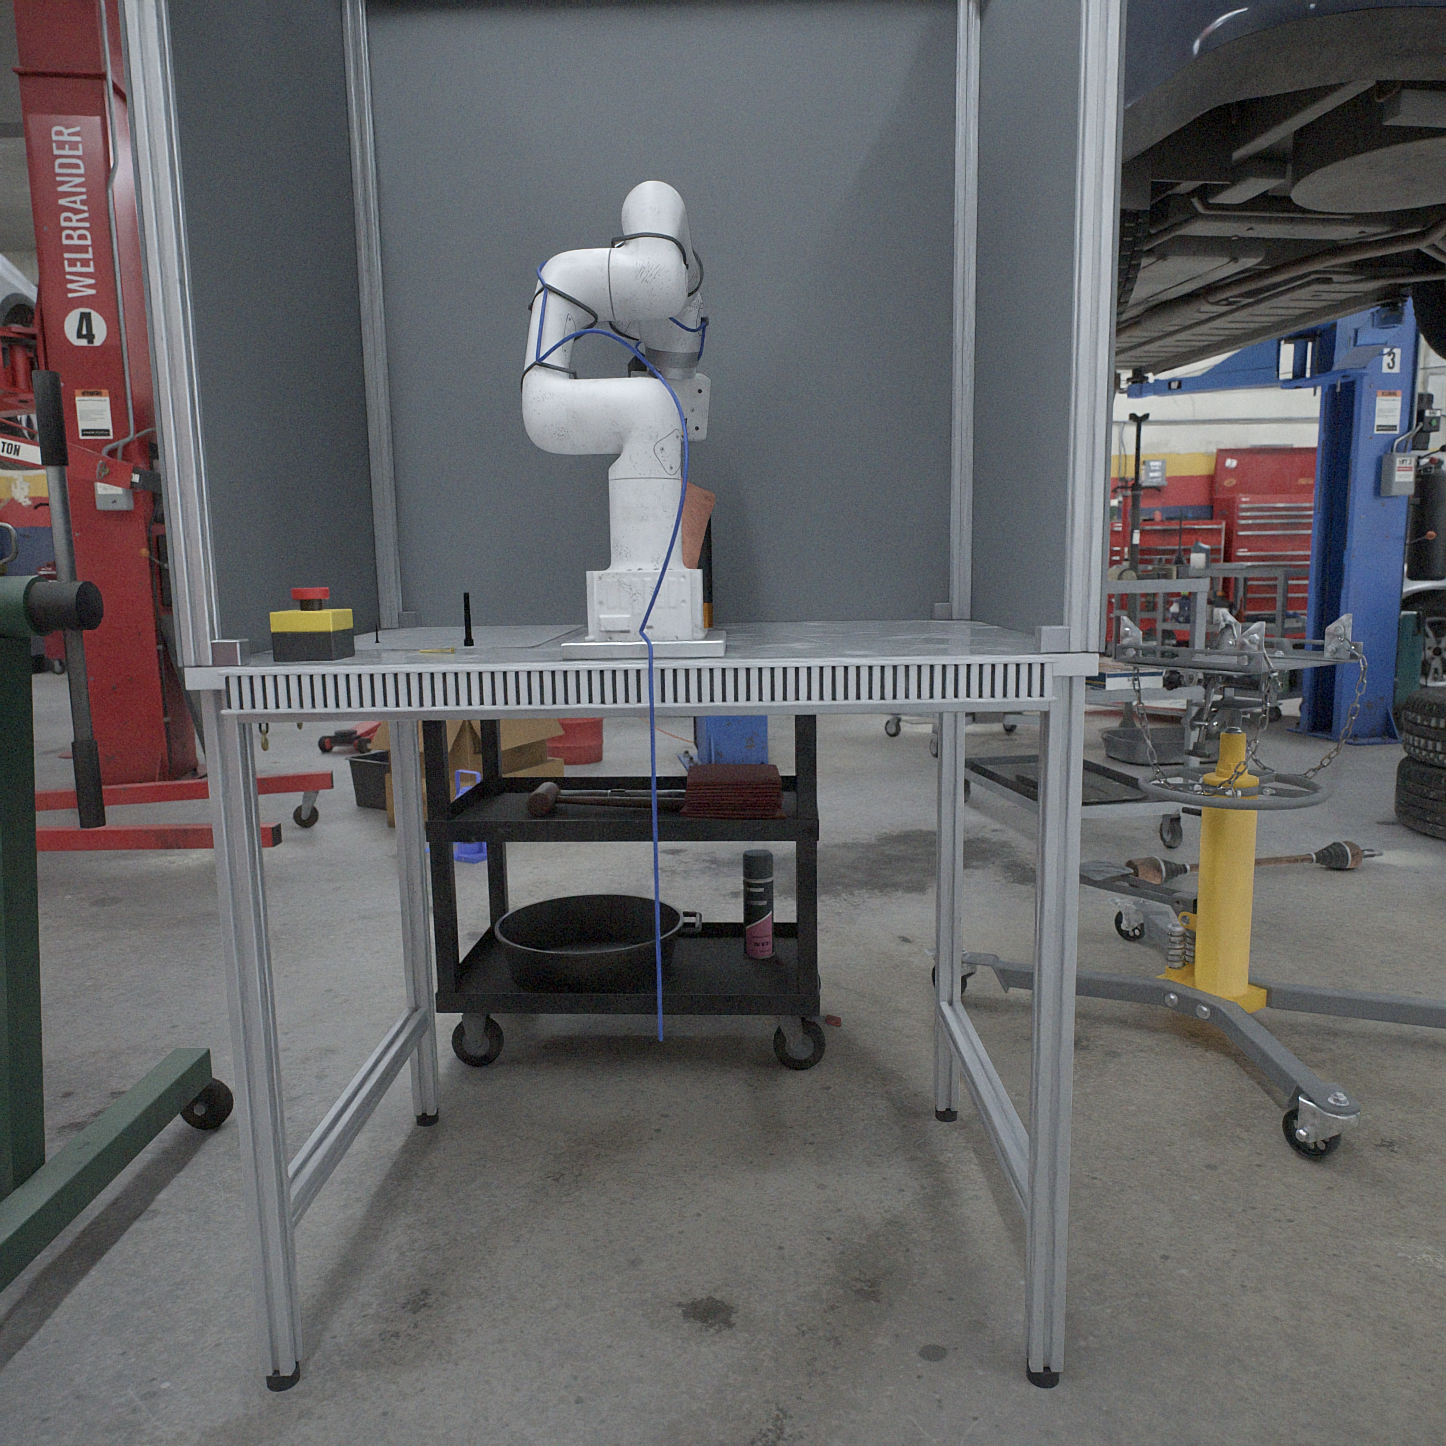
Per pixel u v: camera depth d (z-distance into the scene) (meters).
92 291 4.640
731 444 1.797
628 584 1.177
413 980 1.894
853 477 1.801
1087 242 1.099
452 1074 2.127
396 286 1.768
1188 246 3.736
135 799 3.953
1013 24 1.475
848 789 4.689
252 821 1.235
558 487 1.811
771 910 2.327
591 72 1.716
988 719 5.596
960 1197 1.690
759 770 2.146
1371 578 5.522
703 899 3.200
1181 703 6.400
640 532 1.206
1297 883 3.254
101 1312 1.461
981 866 3.490
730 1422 1.256
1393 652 5.601
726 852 3.711
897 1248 1.567
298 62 1.513
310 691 1.151
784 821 1.997
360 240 1.730
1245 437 10.663
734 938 2.460
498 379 1.787
